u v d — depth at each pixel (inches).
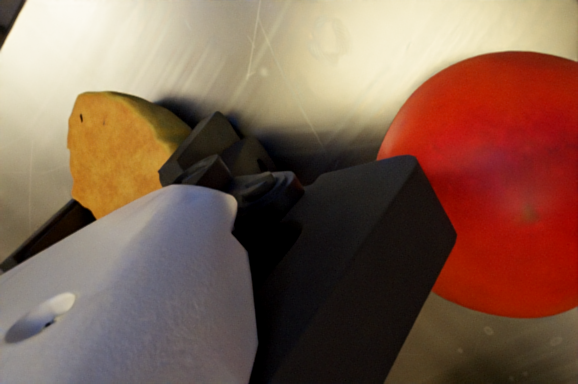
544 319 5.56
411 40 5.13
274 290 2.17
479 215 3.45
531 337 5.64
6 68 6.21
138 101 5.02
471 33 4.99
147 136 4.81
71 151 5.36
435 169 3.64
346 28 5.23
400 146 3.98
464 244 3.59
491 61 3.91
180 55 5.69
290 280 2.16
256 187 3.00
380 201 2.32
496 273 3.59
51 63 6.06
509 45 4.95
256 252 3.42
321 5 5.23
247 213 2.96
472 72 3.83
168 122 5.02
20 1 46.03
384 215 2.20
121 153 5.00
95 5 5.76
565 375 5.66
